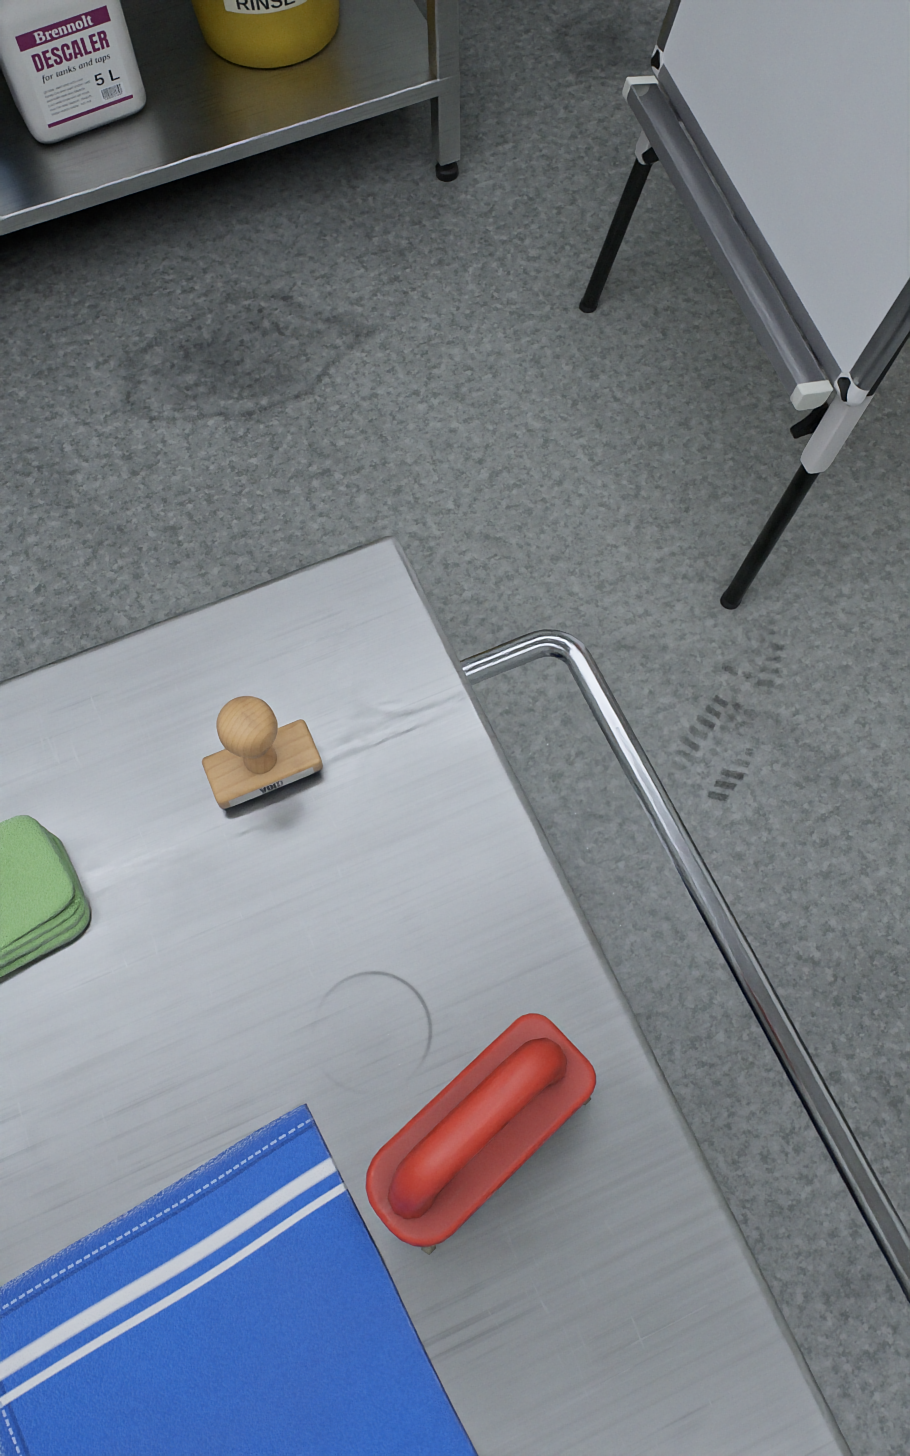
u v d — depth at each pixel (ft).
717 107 4.873
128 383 6.300
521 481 6.024
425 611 2.423
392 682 2.358
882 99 4.016
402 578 2.454
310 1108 2.035
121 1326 1.896
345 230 6.720
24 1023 2.098
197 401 6.248
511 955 2.137
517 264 6.605
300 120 6.147
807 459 4.880
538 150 6.955
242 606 2.431
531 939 2.148
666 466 6.052
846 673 5.572
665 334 6.395
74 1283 1.918
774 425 6.147
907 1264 1.970
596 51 7.288
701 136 5.006
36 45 5.626
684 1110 4.795
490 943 2.146
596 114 7.069
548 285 6.542
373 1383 1.860
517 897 2.180
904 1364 4.425
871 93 4.057
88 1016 2.101
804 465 4.909
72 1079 2.058
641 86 5.248
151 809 2.256
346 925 2.162
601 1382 1.865
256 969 2.132
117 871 2.208
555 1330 1.895
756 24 4.543
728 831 5.267
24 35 5.562
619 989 2.117
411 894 2.184
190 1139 2.017
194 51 6.364
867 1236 4.601
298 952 2.143
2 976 2.131
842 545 5.853
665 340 6.379
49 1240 1.956
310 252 6.656
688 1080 4.842
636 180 5.712
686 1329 1.894
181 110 6.185
